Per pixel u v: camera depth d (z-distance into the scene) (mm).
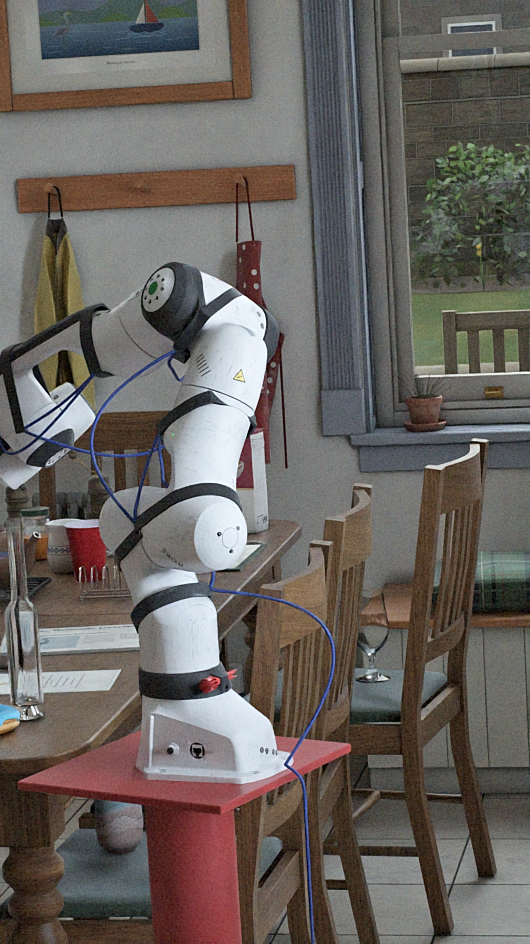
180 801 3262
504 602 5980
